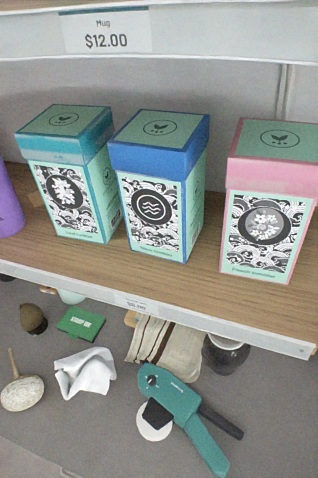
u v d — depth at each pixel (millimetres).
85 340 761
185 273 448
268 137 336
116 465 578
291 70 251
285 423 601
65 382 664
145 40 200
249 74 426
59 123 408
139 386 642
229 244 399
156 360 707
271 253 388
